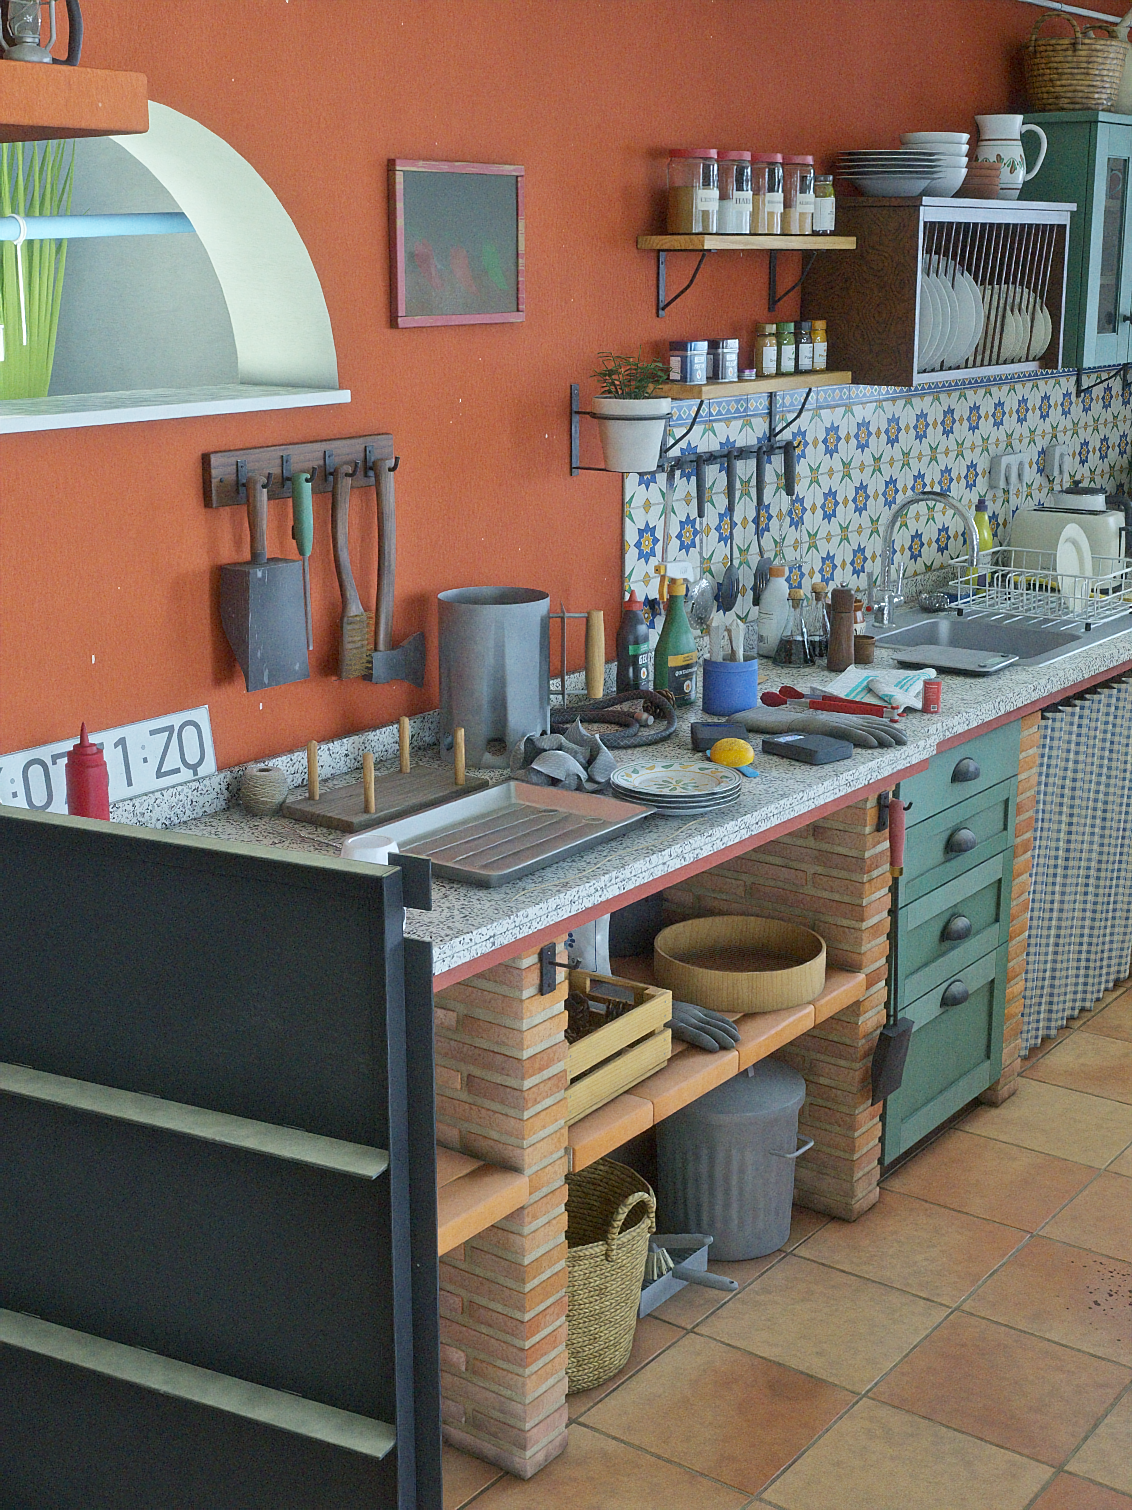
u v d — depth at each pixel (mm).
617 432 3486
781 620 4090
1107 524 4815
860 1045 3581
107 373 3881
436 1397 1622
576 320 3570
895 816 3473
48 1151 1756
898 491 4657
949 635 4534
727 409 4004
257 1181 1654
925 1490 2872
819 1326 3309
